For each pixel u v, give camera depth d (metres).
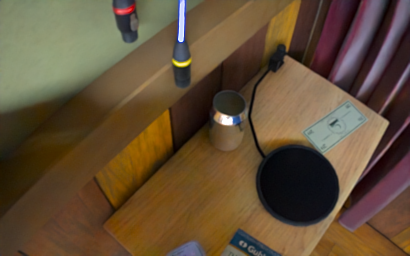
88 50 0.328
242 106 0.620
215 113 0.578
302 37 0.903
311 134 0.684
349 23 0.812
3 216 0.281
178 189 0.619
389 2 0.678
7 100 0.276
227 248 0.558
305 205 0.598
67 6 0.272
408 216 1.158
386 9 0.697
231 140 0.620
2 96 0.268
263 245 0.566
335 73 0.775
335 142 0.675
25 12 0.239
